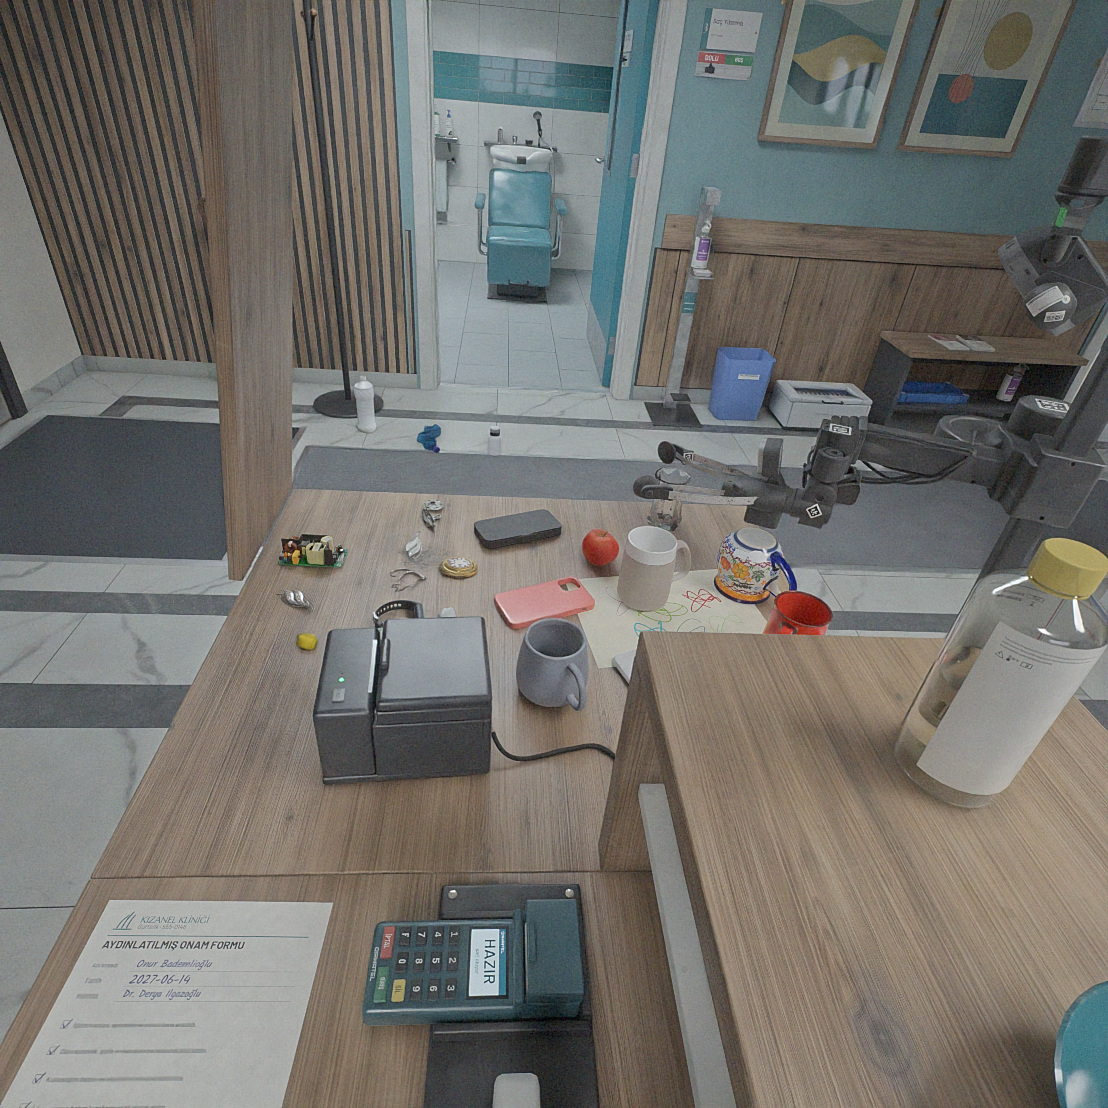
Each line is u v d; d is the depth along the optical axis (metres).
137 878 0.692
